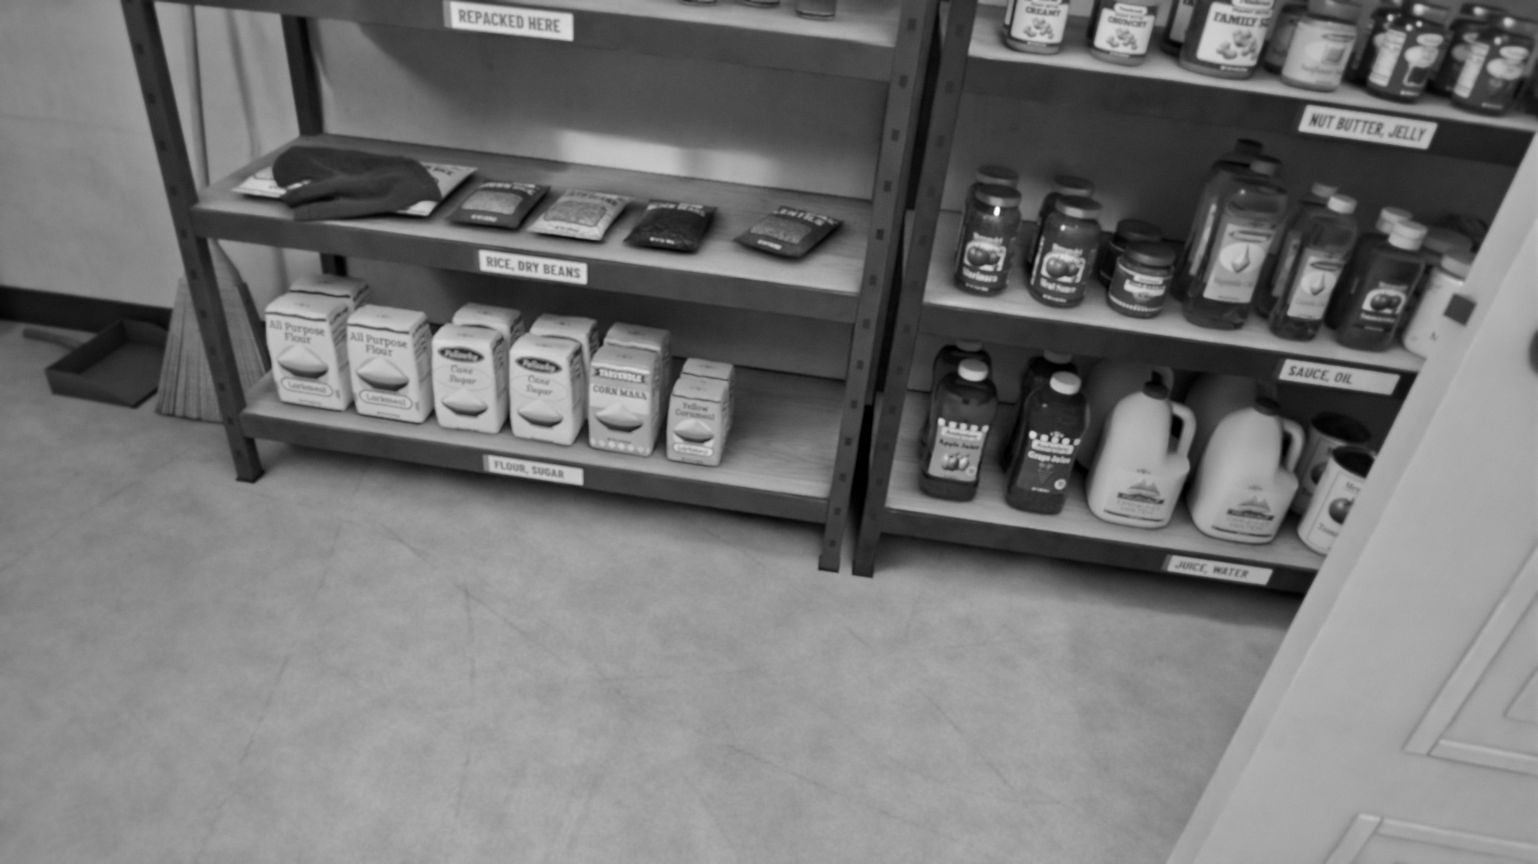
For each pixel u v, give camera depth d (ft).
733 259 5.377
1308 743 2.861
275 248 7.138
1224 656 5.807
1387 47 4.410
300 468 6.546
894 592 6.038
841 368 7.083
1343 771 2.896
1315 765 2.903
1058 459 5.723
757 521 6.502
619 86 6.195
